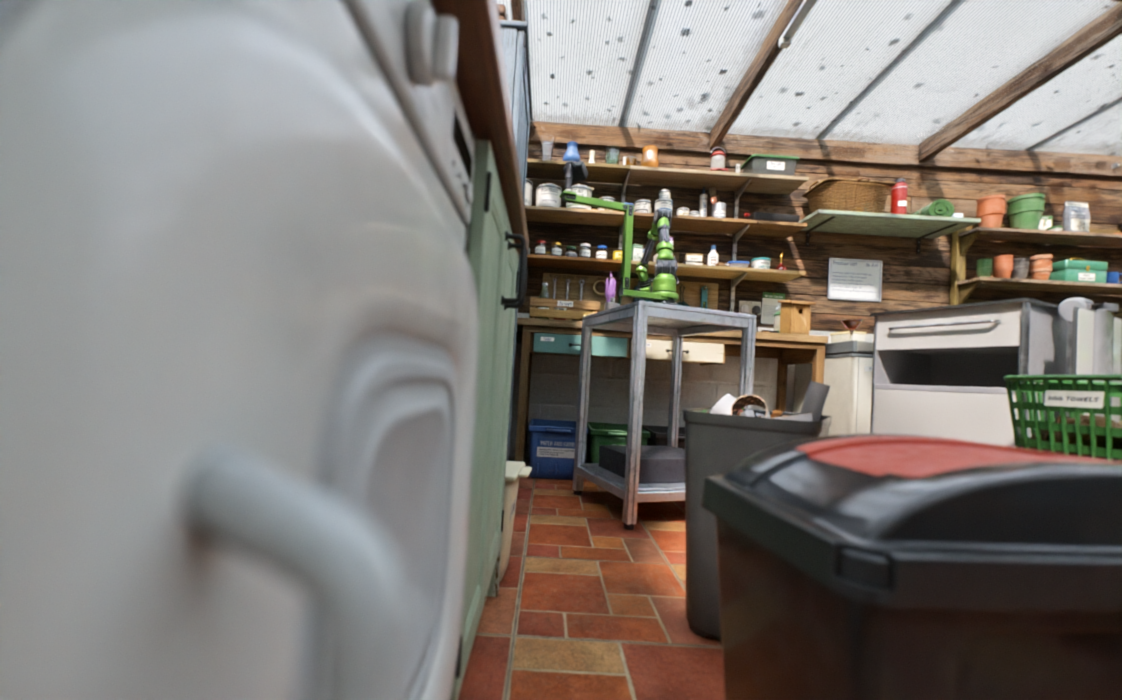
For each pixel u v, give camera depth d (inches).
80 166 3.07
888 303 122.11
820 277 122.24
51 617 2.89
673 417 95.47
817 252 122.40
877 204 111.37
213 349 3.97
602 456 86.01
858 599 12.90
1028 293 122.48
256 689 4.78
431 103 15.01
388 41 11.09
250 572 4.58
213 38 4.02
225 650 4.30
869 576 12.94
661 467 75.37
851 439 21.40
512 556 56.38
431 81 13.13
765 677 18.17
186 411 3.72
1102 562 13.32
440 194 17.83
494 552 40.23
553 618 42.21
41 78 3.07
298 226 5.13
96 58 3.29
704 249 122.21
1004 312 56.89
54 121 3.05
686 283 121.23
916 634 13.32
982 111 104.64
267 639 4.91
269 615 4.92
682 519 76.29
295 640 5.59
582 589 48.49
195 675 3.97
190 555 3.84
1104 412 38.93
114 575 3.21
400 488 10.11
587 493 90.51
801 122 116.30
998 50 91.65
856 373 95.13
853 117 113.33
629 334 102.35
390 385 9.18
